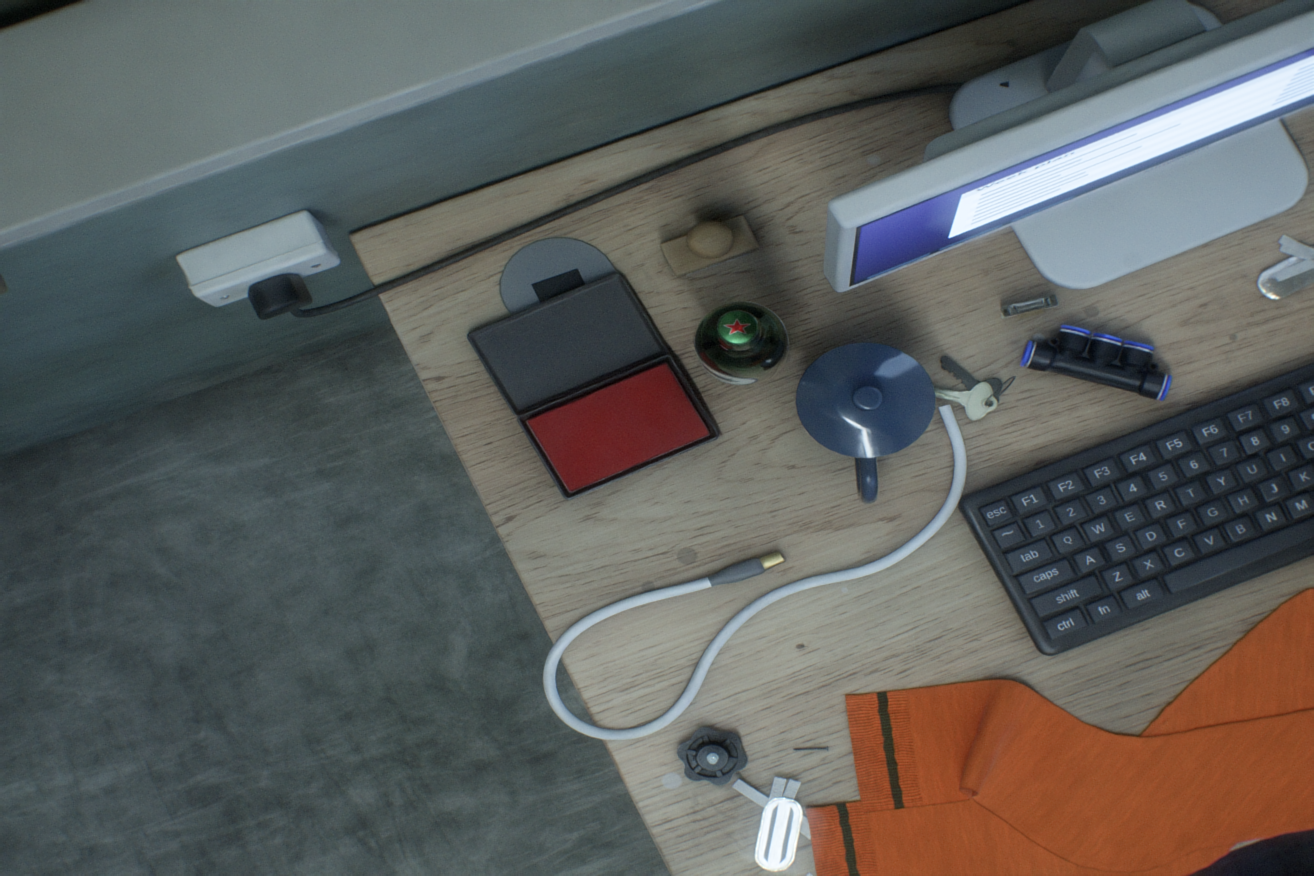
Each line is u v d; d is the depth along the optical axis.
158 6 1.778
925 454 2.235
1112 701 2.226
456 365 2.239
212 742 2.952
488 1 1.778
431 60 1.776
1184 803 2.218
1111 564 2.216
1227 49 1.861
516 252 2.243
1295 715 2.221
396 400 2.969
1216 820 2.217
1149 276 2.241
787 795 2.217
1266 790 2.219
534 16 1.778
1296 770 2.220
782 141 2.247
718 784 2.213
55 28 1.777
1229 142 2.234
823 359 2.146
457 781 2.951
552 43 1.781
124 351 2.485
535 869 2.946
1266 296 2.239
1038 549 2.209
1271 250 2.242
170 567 2.961
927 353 2.239
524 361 2.236
